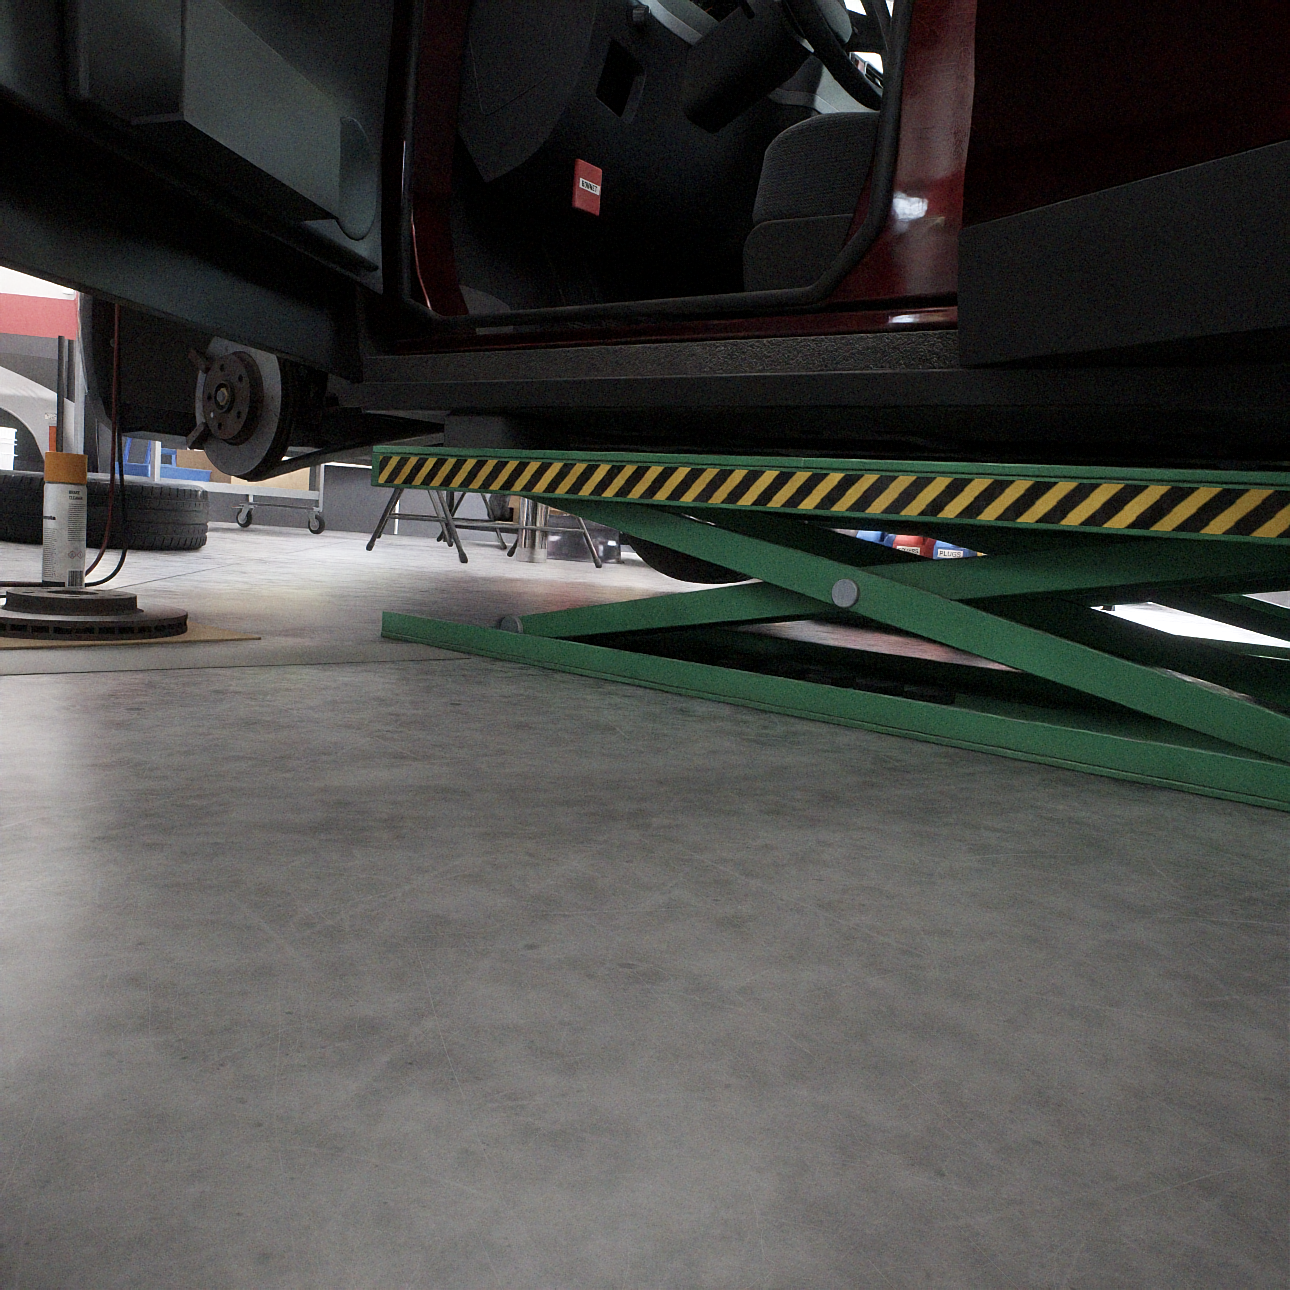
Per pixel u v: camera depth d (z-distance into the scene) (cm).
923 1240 32.3
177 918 52.0
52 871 56.9
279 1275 28.8
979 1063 43.7
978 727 110.9
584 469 140.2
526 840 68.9
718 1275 30.1
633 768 91.4
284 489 586.7
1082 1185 35.8
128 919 51.5
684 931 55.5
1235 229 85.0
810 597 129.2
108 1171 32.5
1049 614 145.3
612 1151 35.6
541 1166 34.5
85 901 53.2
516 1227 31.5
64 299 675.4
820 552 165.8
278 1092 37.6
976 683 154.3
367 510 716.0
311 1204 31.8
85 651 128.1
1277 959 58.2
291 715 102.3
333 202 127.1
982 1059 44.1
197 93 100.1
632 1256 30.6
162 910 52.9
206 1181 32.4
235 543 431.7
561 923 55.3
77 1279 28.1
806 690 122.9
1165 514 98.4
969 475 109.4
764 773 93.4
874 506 115.8
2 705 96.7
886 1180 35.2
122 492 215.1
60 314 676.0
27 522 325.3
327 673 128.5
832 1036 45.1
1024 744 108.1
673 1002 47.1
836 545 164.1
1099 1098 41.7
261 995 44.7
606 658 140.6
